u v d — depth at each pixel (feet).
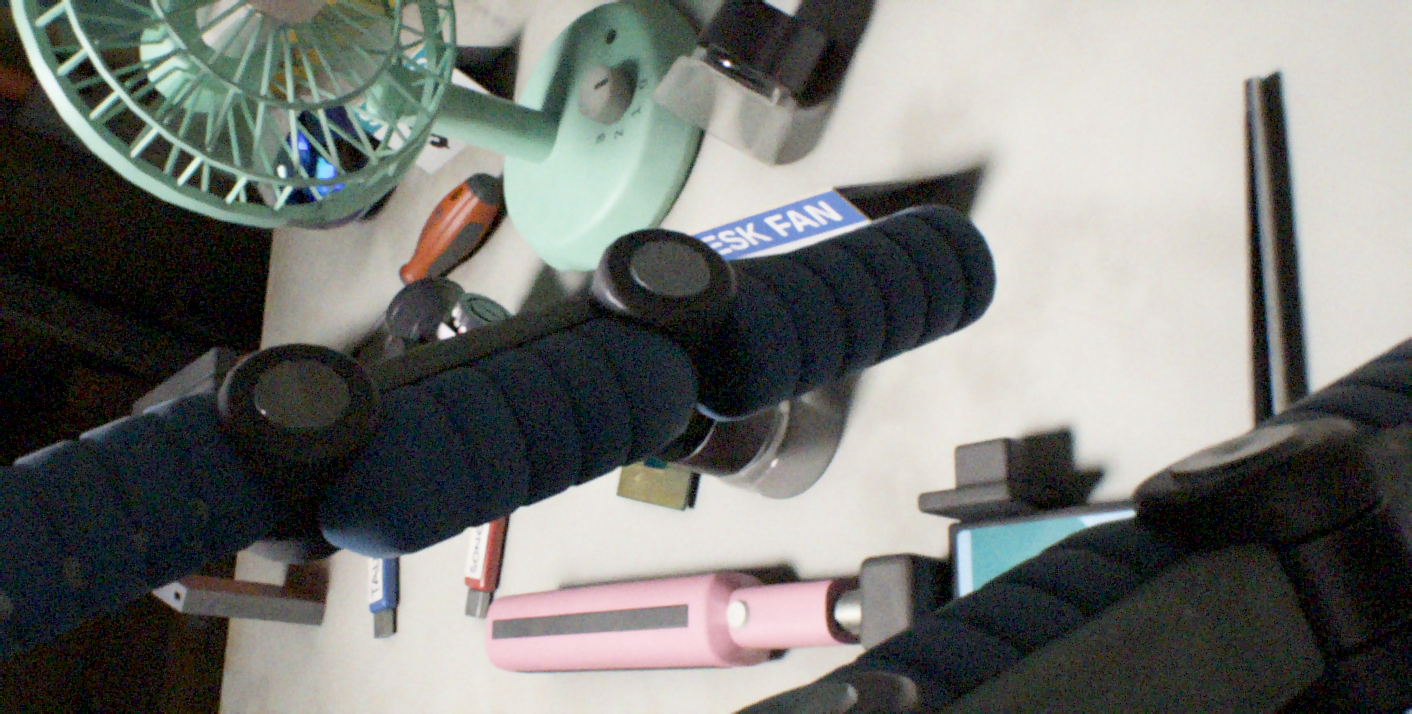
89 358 5.390
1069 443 1.202
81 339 4.188
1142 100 1.208
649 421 0.447
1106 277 1.204
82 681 5.662
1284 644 0.277
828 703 0.237
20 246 4.174
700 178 1.713
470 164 2.227
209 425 0.404
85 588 0.384
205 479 0.397
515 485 0.427
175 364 4.334
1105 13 1.259
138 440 0.397
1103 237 1.214
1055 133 1.279
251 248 4.075
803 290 0.478
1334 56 1.071
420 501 0.410
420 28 2.489
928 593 1.206
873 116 1.482
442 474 0.412
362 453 0.408
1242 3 1.145
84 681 5.666
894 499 1.353
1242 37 1.140
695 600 1.419
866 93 1.498
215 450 0.400
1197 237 1.139
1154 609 0.269
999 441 1.189
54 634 0.391
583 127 1.819
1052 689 0.252
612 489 1.737
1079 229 1.237
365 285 2.471
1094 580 0.287
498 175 2.143
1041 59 1.310
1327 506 0.283
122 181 3.635
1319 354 1.036
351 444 0.403
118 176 3.604
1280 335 1.048
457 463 0.414
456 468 0.414
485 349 0.451
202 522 0.398
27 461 0.392
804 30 1.484
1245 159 1.089
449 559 2.037
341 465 0.404
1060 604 0.281
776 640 1.350
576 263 1.845
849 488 1.405
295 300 2.729
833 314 0.478
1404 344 0.373
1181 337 1.134
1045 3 1.319
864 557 1.370
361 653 2.207
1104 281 1.205
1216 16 1.163
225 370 2.196
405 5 1.774
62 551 0.379
